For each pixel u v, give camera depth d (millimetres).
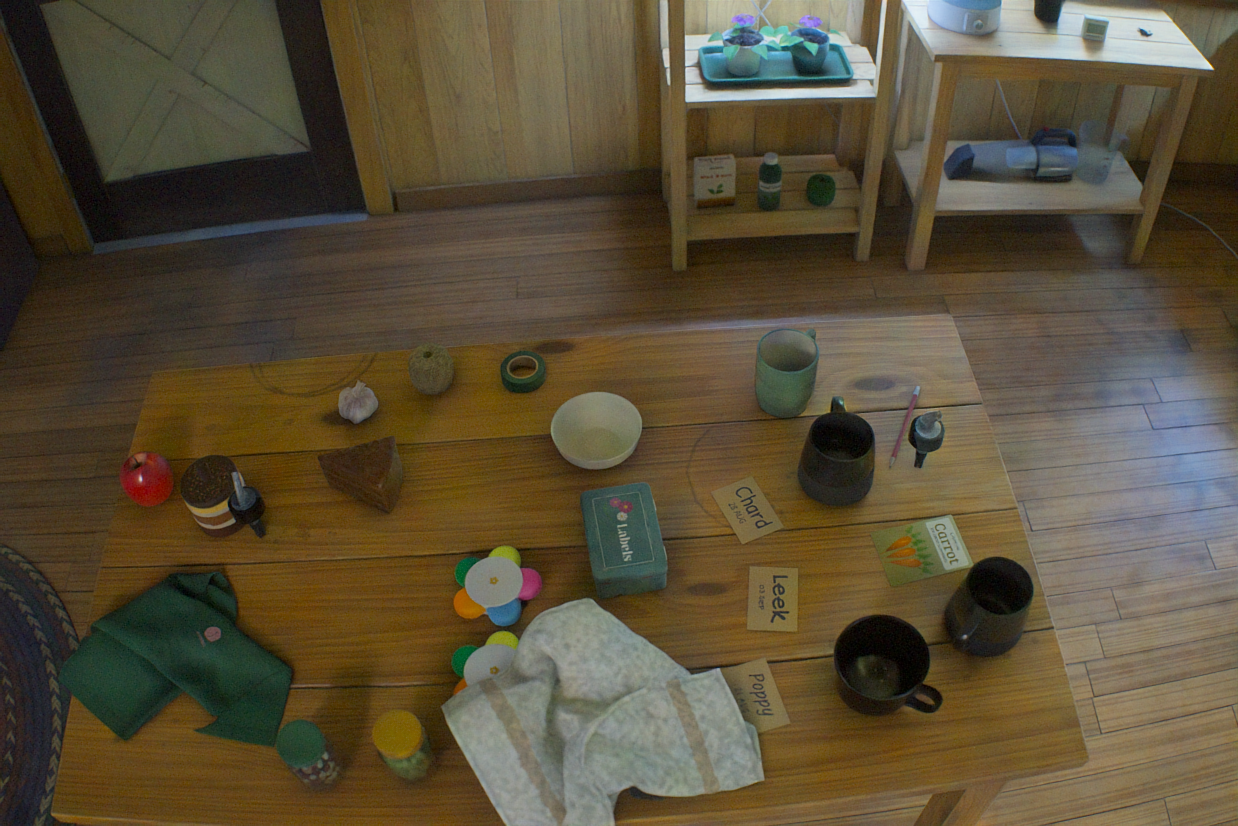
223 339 2677
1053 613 2066
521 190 2959
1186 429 2367
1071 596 2089
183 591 1288
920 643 1153
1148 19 2394
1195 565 2114
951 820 1356
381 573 1322
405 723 1096
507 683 1166
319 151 2812
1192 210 2930
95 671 1206
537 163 2907
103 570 1328
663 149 2828
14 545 2252
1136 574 2112
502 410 1494
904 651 1187
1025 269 2751
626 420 1449
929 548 1315
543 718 1111
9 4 2315
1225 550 2132
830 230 2697
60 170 2741
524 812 1092
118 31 2441
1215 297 2673
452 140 2825
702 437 1450
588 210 2952
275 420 1496
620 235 2876
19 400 2565
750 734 1158
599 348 1565
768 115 2829
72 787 1116
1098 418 2402
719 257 2805
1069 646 2012
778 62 2487
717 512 1368
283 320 2713
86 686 1205
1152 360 2521
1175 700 1906
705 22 2598
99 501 2336
